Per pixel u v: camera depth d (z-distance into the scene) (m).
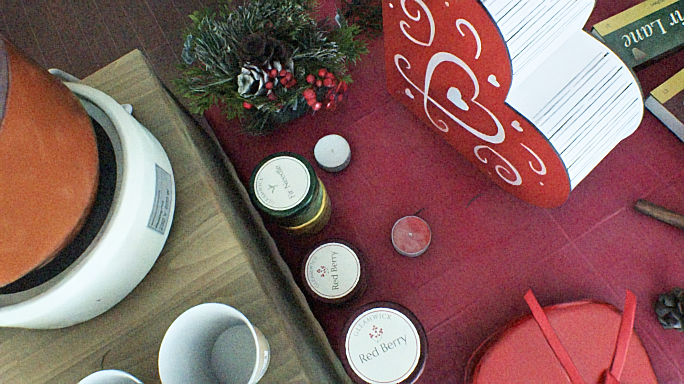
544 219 0.455
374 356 0.313
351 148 0.507
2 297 0.305
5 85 0.227
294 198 0.404
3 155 0.223
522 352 0.376
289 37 0.520
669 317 0.408
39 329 0.359
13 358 0.354
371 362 0.312
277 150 0.517
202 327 0.311
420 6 0.350
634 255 0.433
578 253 0.440
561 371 0.368
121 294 0.338
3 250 0.247
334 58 0.475
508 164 0.421
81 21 1.615
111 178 0.324
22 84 0.239
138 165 0.321
